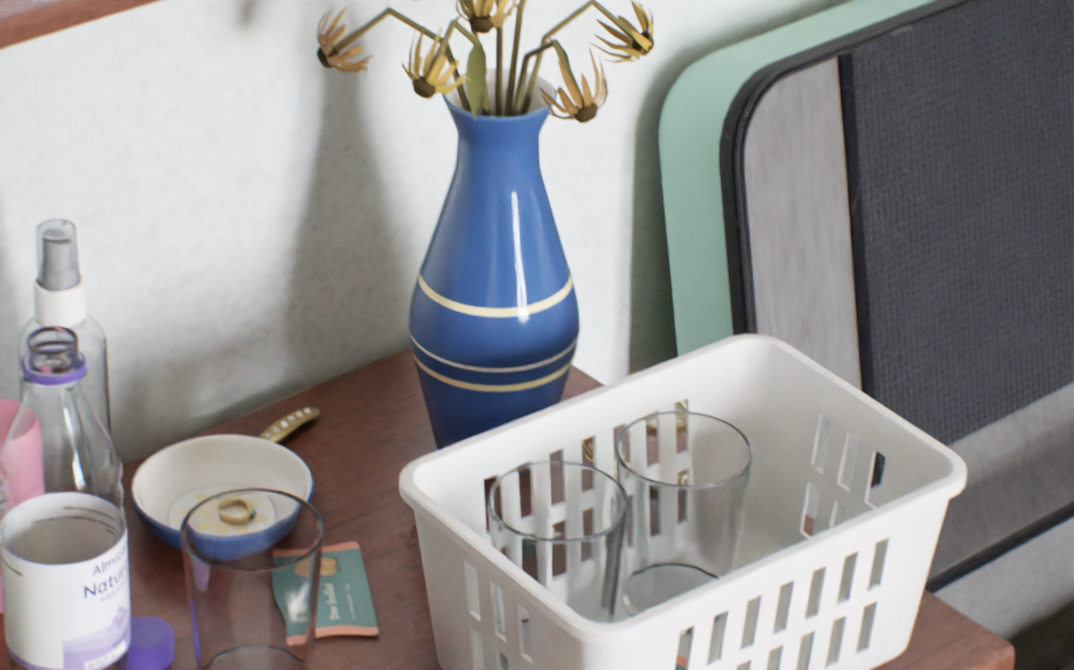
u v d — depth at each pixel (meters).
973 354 2.252
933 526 1.608
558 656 1.512
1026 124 2.239
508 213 1.716
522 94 1.692
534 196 1.723
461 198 1.722
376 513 1.758
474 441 1.614
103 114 1.714
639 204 2.042
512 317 1.728
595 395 1.657
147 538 1.730
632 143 2.015
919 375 2.217
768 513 1.737
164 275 1.789
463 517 1.622
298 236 1.848
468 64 1.668
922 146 2.171
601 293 2.050
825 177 2.116
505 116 1.729
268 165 1.810
